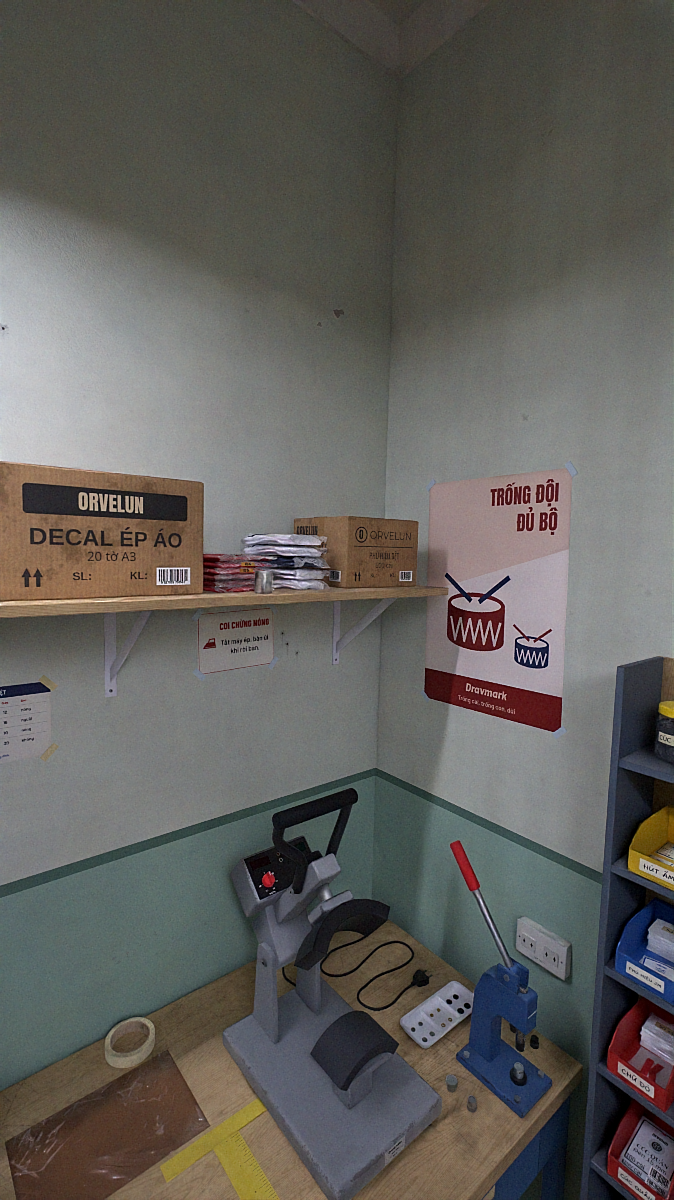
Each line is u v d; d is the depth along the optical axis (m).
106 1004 1.226
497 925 1.375
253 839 1.437
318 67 1.372
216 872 1.375
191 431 1.242
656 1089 0.933
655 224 1.047
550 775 1.251
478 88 1.336
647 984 0.939
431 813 1.530
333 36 1.392
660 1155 1.010
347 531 1.221
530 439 1.261
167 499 0.944
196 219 1.210
